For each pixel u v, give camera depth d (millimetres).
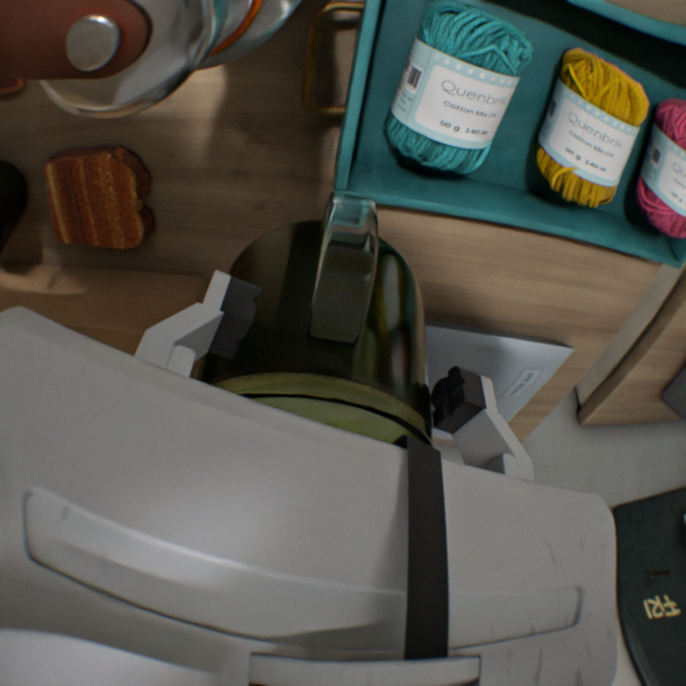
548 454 758
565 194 290
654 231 375
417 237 414
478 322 501
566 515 121
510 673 75
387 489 101
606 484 725
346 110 279
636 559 598
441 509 99
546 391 613
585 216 356
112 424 80
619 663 491
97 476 72
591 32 234
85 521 67
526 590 97
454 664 63
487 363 509
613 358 721
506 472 133
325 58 287
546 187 357
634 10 220
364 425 153
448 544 98
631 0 216
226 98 310
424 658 63
